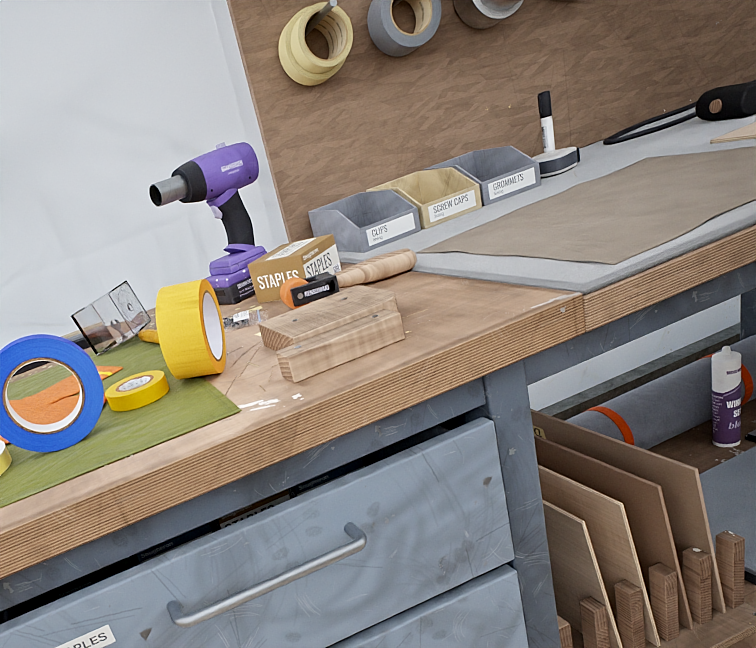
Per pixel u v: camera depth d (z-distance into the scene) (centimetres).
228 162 104.5
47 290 159.6
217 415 65.8
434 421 69.9
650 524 99.9
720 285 74.4
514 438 72.8
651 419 147.5
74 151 151.6
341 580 71.1
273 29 117.6
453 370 64.4
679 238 71.0
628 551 97.3
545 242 85.0
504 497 73.5
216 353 79.5
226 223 109.4
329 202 130.1
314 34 119.7
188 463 60.0
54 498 60.2
